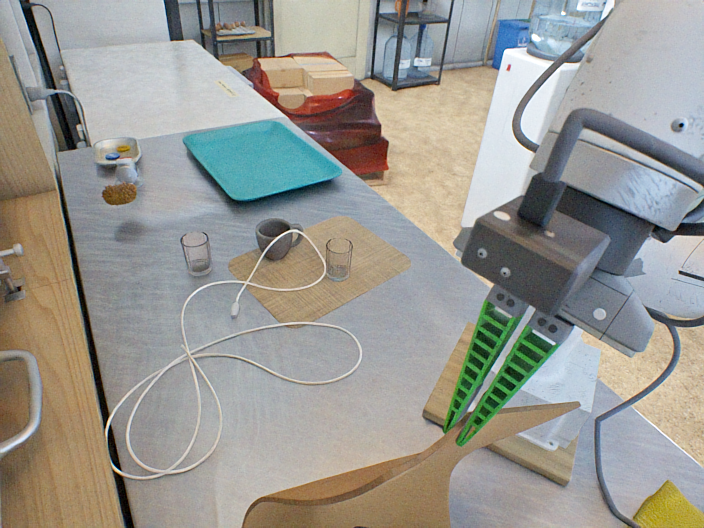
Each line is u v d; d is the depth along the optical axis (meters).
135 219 0.859
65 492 0.426
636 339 0.214
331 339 0.654
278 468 0.500
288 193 0.970
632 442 0.552
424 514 0.459
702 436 1.586
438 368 0.625
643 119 0.187
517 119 0.353
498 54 5.199
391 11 4.417
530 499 0.490
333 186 1.006
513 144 2.061
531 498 0.491
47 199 0.822
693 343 1.951
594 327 0.224
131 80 1.605
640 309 0.217
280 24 3.861
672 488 0.477
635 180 0.193
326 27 4.088
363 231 0.873
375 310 0.707
